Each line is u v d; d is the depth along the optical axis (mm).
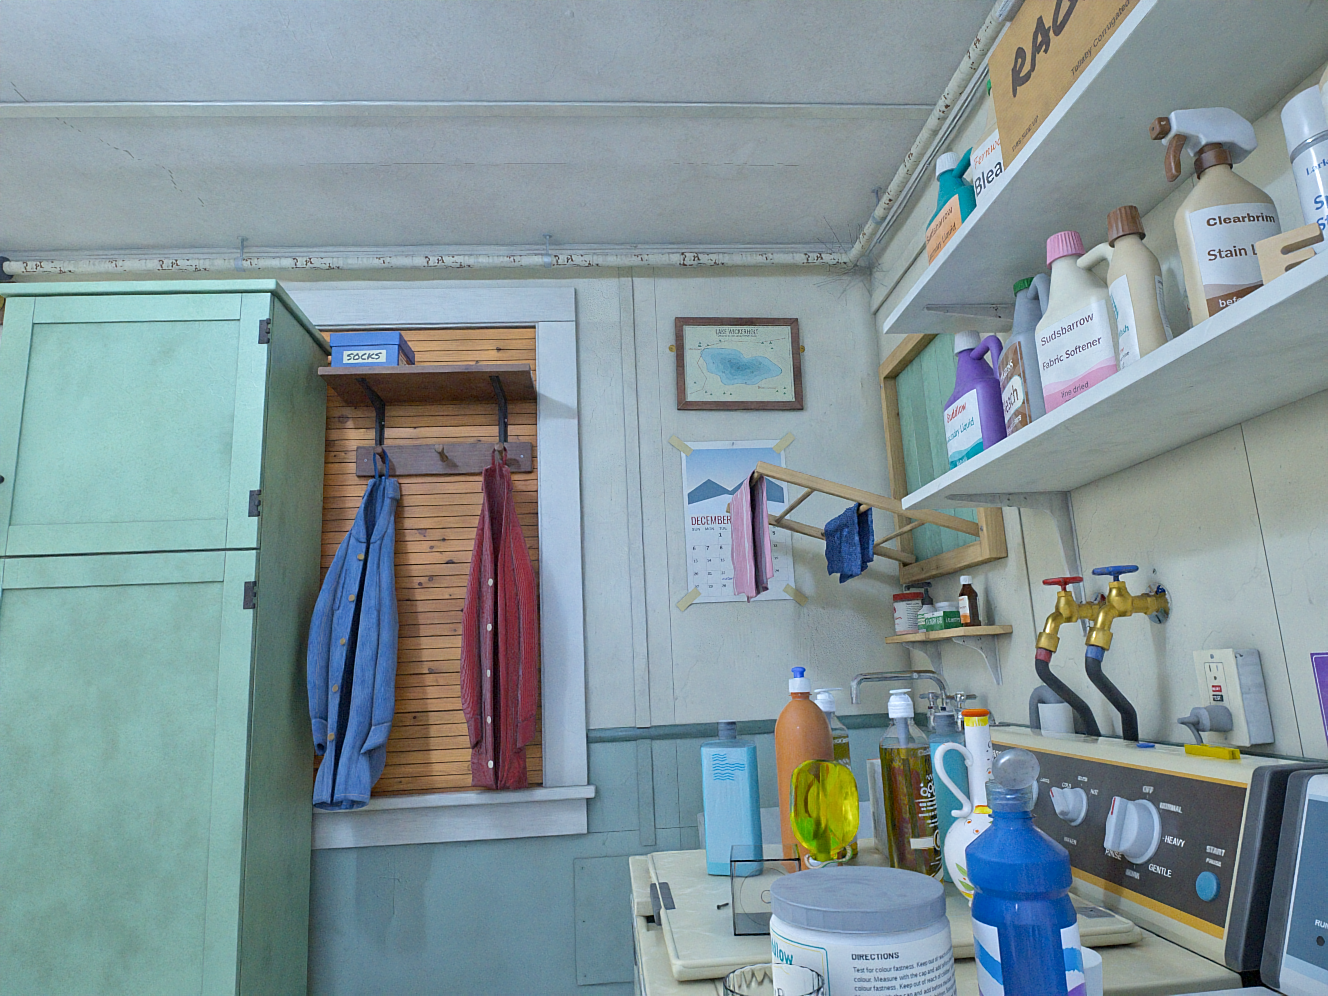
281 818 1739
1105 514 1301
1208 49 854
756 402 2251
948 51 1626
